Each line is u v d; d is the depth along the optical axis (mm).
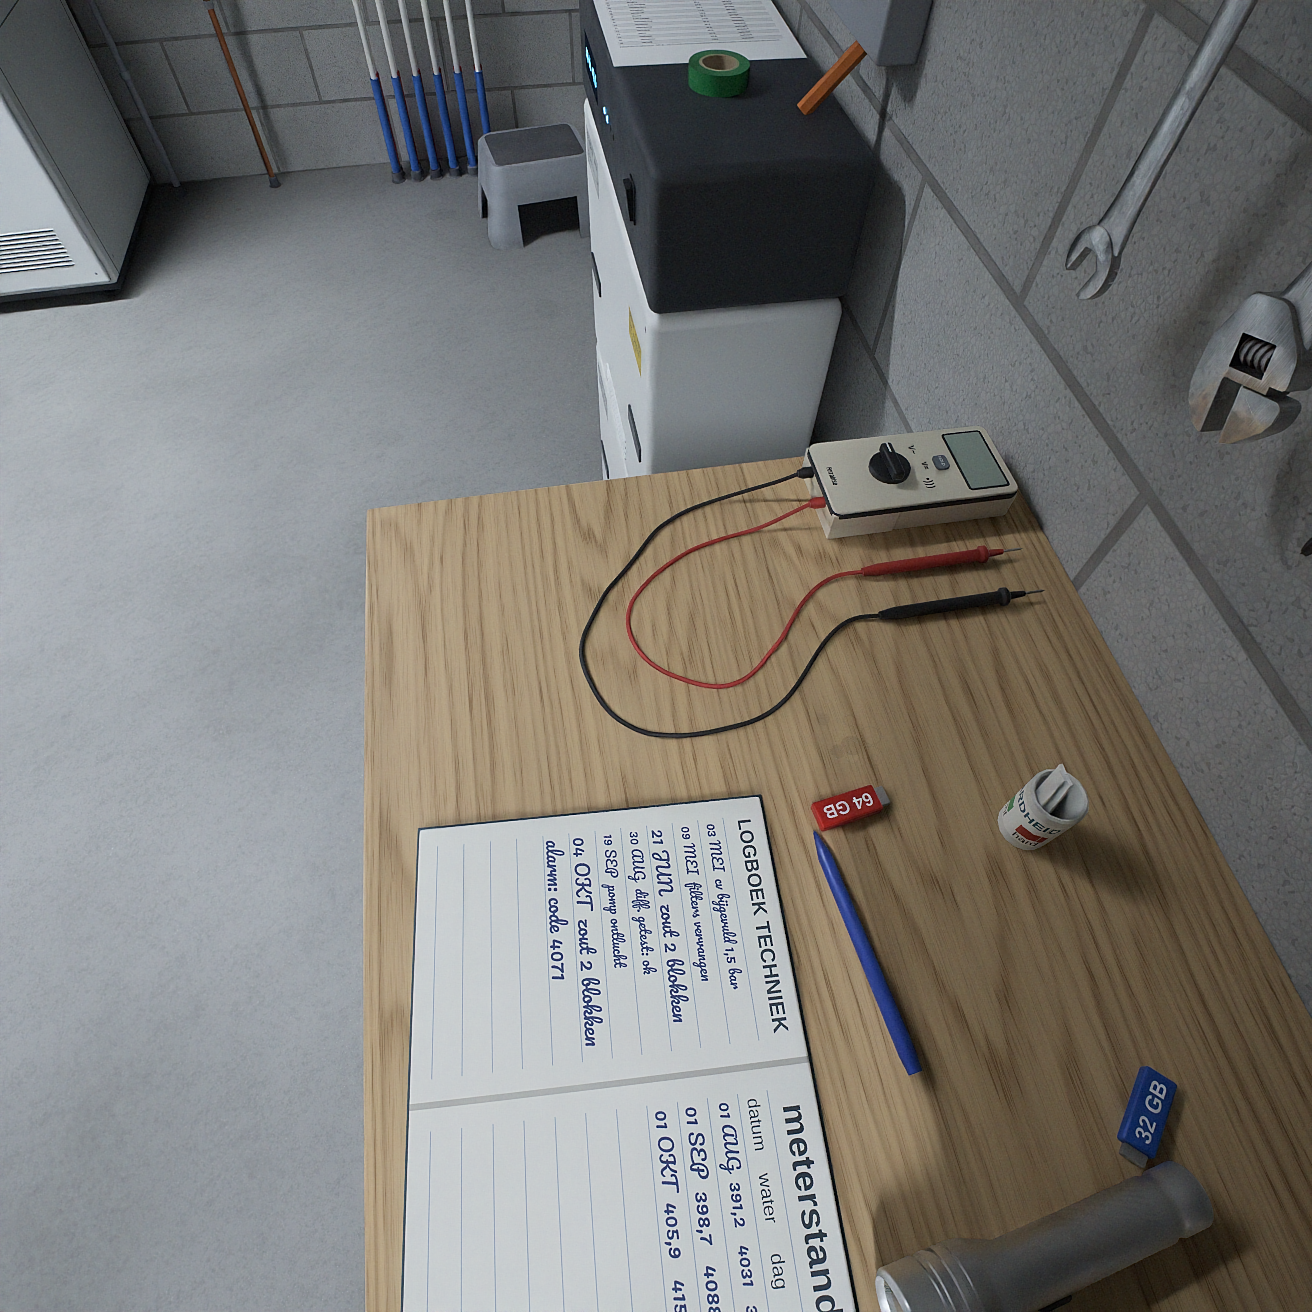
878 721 523
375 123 2485
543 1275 357
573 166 2222
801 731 518
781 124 747
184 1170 1123
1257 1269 369
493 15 2299
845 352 946
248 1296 1048
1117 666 550
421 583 575
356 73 2359
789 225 757
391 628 554
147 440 1898
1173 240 450
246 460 1867
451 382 2024
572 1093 397
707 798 493
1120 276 495
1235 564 443
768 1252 364
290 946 1292
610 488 628
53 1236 1076
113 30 2151
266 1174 1124
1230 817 472
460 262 2302
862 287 872
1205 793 489
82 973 1261
